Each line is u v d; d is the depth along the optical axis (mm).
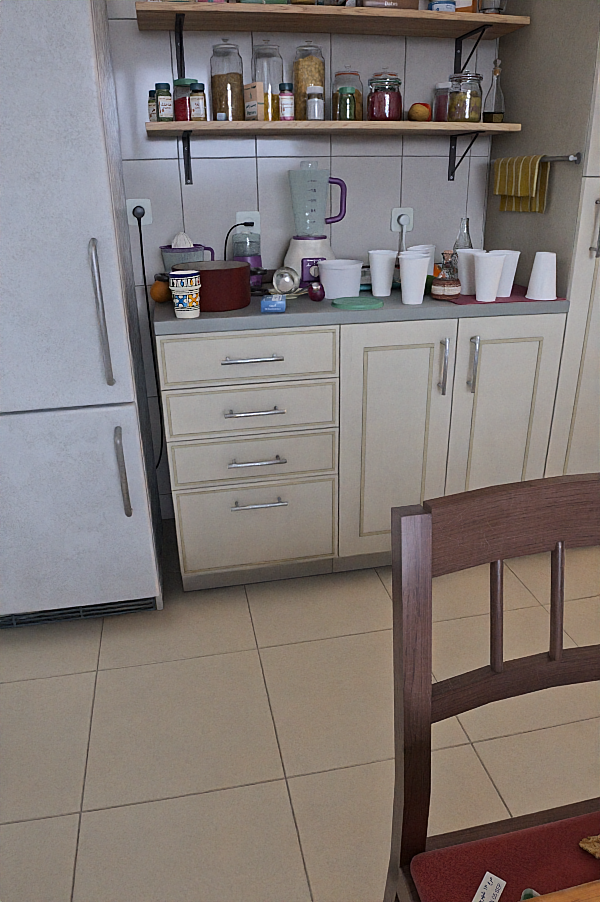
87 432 1633
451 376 1873
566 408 1998
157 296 1860
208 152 2038
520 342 1875
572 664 782
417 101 2101
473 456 1998
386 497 1992
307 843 1265
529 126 1952
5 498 1658
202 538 1919
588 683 1658
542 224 1946
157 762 1454
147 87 1930
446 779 1399
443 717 748
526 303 1819
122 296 1530
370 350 1789
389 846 1255
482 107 2148
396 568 698
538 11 1828
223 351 1709
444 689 736
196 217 2109
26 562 1741
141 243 2073
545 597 2010
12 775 1418
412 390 1866
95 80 1333
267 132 1954
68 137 1365
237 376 1744
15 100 1316
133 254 2115
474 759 1447
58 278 1475
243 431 1811
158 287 1849
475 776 1404
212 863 1227
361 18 1783
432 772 1417
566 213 1820
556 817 851
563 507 731
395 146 2144
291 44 1960
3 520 1680
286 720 1568
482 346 1855
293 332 1725
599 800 872
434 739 1504
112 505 1727
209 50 1923
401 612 695
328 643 1832
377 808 1336
